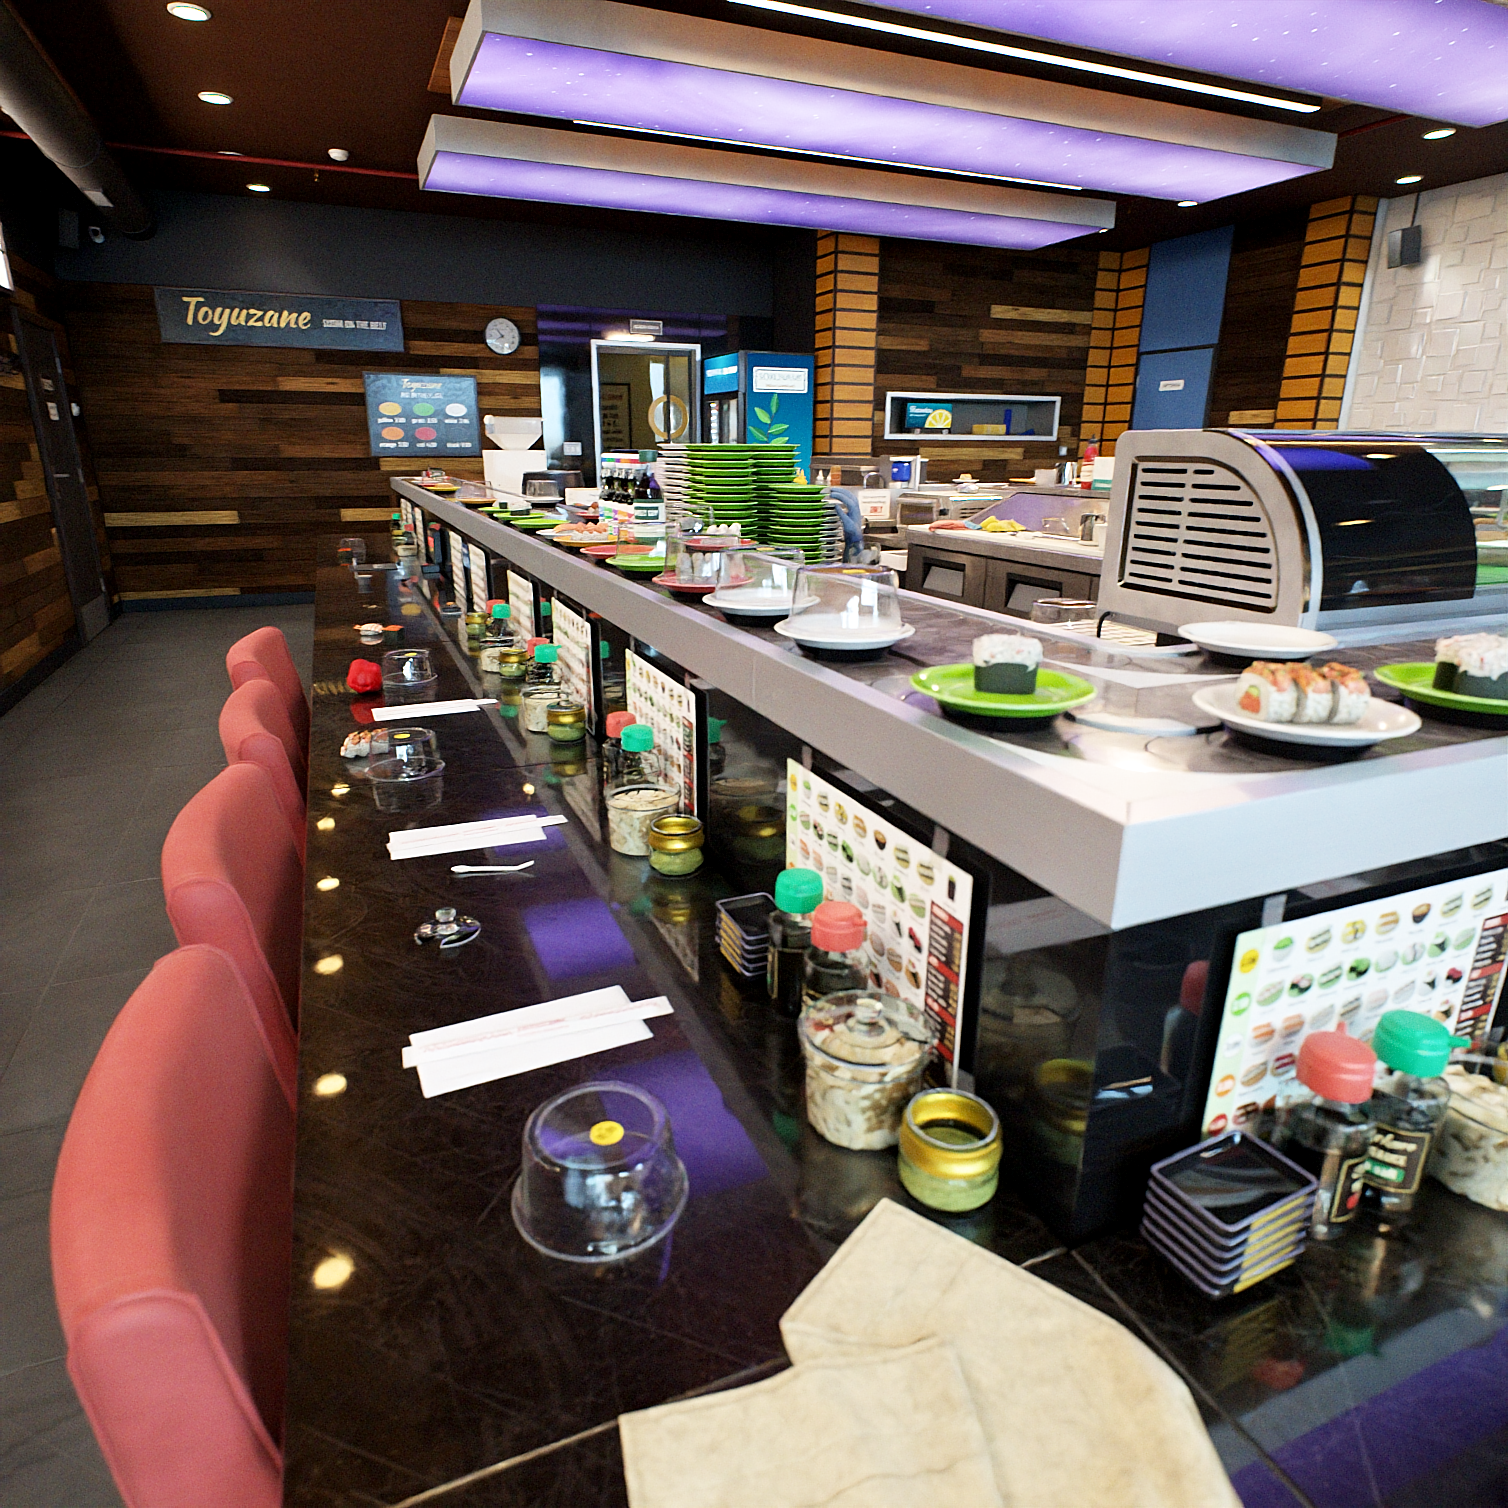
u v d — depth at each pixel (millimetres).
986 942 749
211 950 869
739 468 2317
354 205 7310
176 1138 676
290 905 1364
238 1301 676
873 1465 521
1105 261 8787
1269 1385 582
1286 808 621
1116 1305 636
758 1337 612
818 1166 757
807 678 942
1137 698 854
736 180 5511
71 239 6338
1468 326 6584
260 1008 1059
